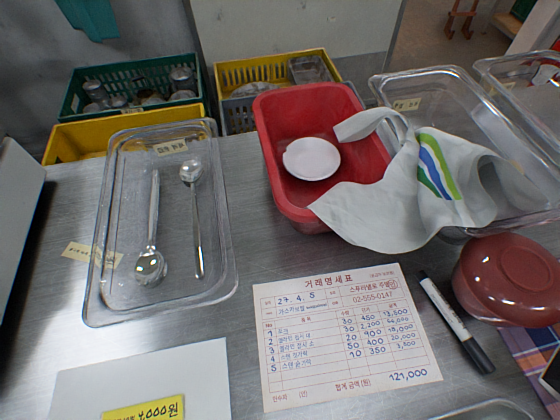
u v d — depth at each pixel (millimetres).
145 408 328
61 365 358
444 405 330
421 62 2218
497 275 316
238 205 485
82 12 1102
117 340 373
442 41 2380
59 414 327
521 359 350
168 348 363
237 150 554
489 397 334
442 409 328
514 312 302
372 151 425
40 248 446
